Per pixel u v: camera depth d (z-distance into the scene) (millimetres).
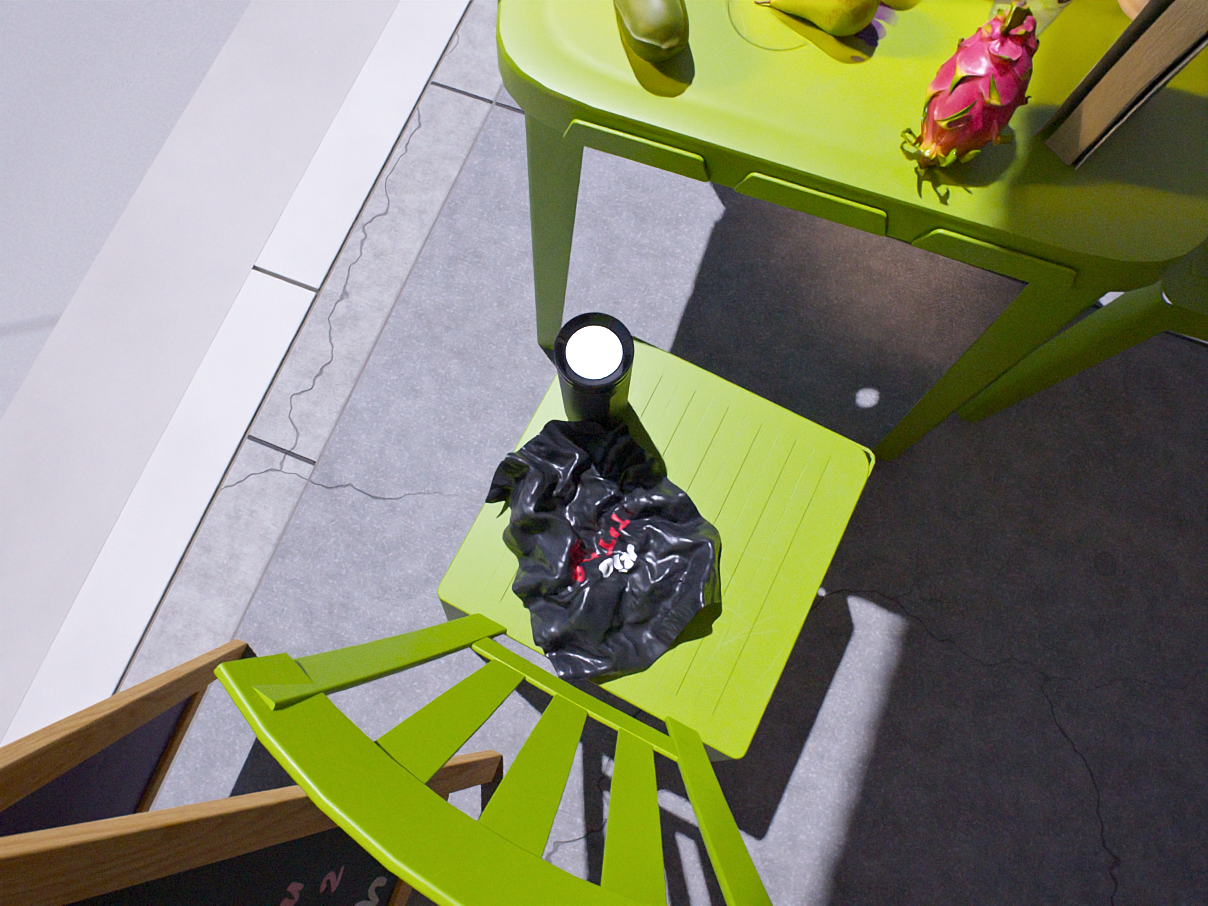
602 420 806
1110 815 1161
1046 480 1291
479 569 835
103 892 500
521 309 1384
